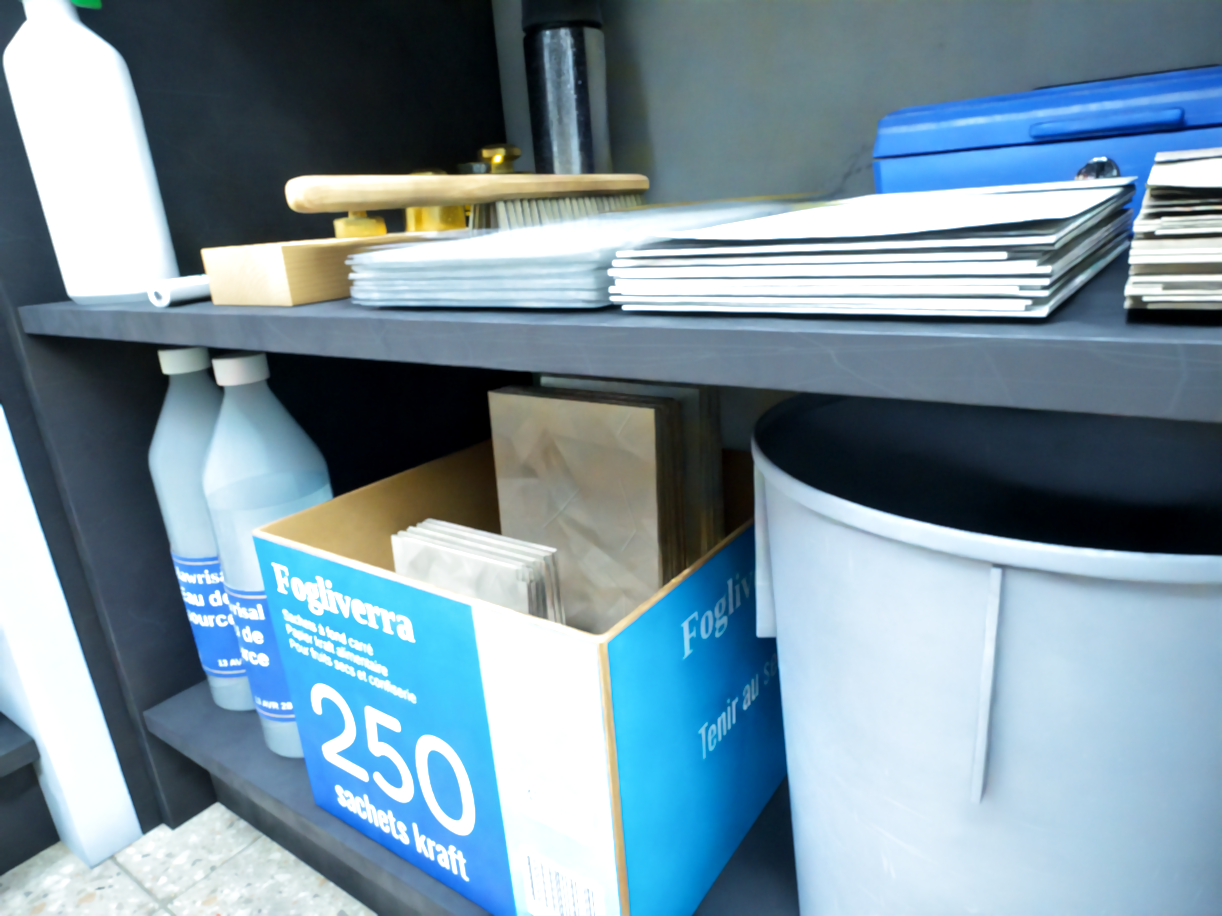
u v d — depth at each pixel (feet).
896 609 0.814
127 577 2.007
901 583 0.798
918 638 0.805
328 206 1.143
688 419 1.607
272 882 1.997
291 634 1.519
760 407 2.640
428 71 2.587
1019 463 1.375
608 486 1.553
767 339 0.717
